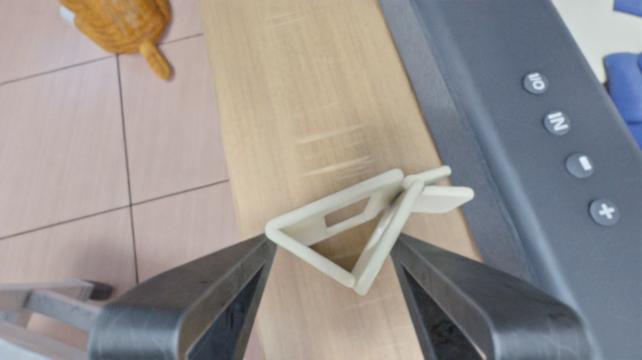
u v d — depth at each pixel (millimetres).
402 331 200
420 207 177
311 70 254
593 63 239
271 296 210
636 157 162
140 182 791
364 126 239
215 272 92
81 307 519
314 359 198
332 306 206
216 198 769
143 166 802
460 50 183
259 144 239
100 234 760
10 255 757
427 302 112
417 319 110
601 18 249
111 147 820
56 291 579
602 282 147
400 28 227
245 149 238
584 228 154
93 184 795
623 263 149
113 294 721
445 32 188
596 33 245
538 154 164
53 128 843
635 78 223
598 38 244
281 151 237
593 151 163
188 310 71
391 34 259
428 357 101
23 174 812
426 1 195
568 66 177
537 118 170
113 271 735
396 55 253
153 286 82
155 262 735
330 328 203
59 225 771
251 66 258
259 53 260
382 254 116
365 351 198
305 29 264
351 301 206
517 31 185
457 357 97
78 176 803
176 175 791
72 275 737
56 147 828
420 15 198
